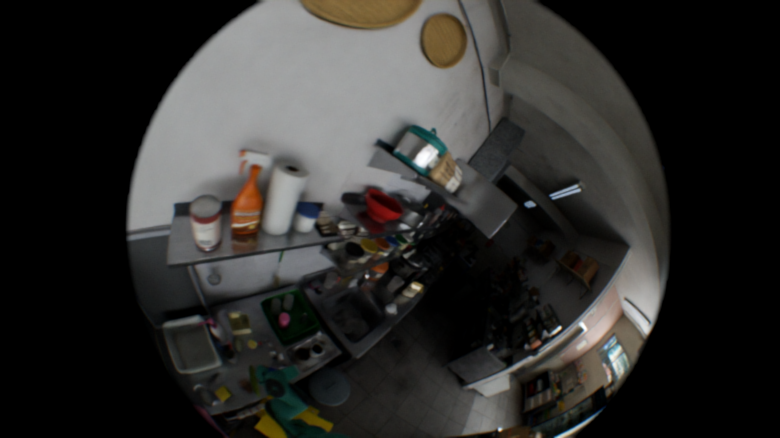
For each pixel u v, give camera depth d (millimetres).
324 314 1068
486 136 1654
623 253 681
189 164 182
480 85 829
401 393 1385
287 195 426
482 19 270
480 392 1661
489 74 757
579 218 1737
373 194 965
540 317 1548
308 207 584
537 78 514
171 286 190
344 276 886
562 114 546
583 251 1694
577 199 1465
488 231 1438
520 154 2068
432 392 1543
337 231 714
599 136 372
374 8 165
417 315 2757
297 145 481
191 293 312
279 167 386
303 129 451
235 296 655
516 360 1452
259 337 608
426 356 2080
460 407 1402
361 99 506
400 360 1825
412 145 680
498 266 5308
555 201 2246
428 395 1480
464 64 592
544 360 2038
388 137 770
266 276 804
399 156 712
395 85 534
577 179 1179
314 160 585
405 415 1112
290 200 447
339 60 318
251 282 721
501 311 2806
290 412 219
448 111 890
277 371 347
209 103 129
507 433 413
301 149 506
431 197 1813
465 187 1509
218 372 243
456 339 2503
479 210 1465
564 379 1352
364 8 153
